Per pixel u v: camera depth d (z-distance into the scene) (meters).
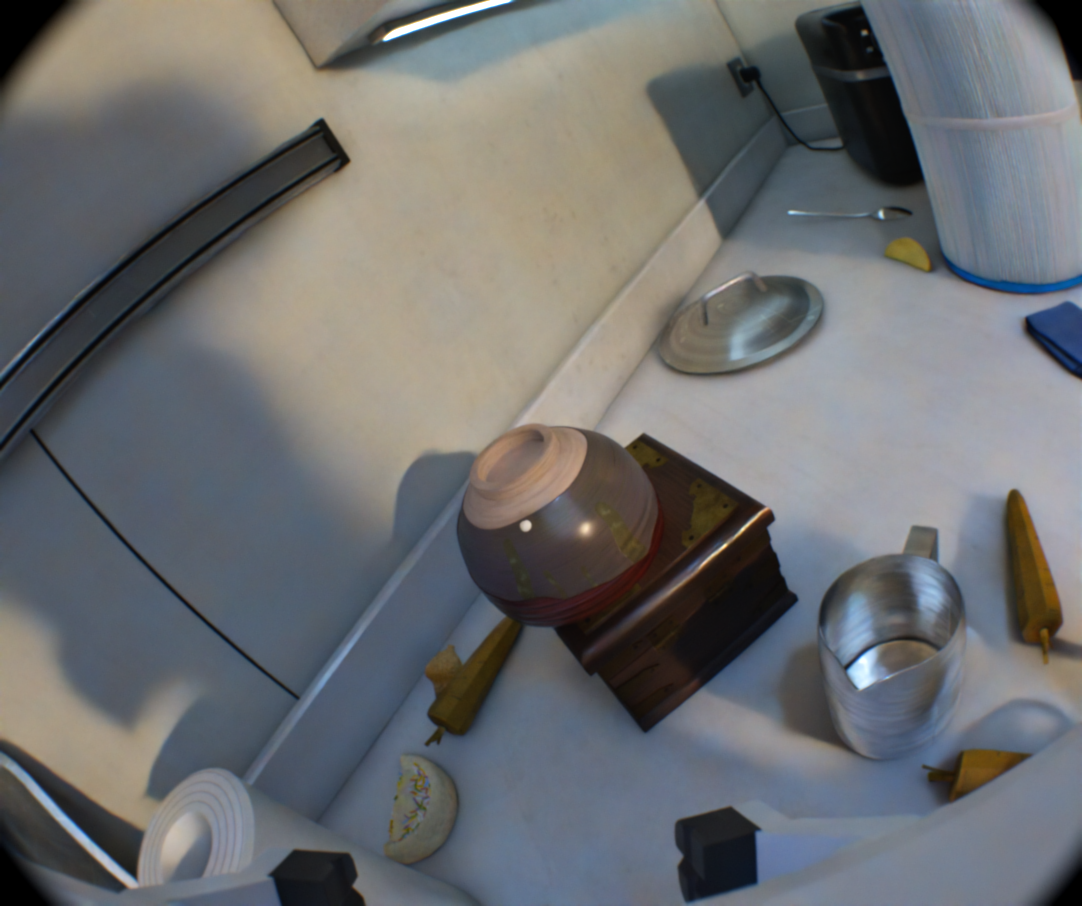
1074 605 0.255
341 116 0.443
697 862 0.075
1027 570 0.272
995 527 0.332
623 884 0.290
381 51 0.462
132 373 0.340
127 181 0.317
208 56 0.341
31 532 0.283
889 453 0.435
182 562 0.371
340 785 0.443
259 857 0.073
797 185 0.956
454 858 0.351
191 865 0.210
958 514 0.358
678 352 0.688
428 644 0.515
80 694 0.301
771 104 1.042
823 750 0.297
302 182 0.407
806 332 0.598
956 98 0.380
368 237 0.476
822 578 0.389
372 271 0.481
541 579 0.316
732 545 0.333
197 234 0.353
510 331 0.599
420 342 0.521
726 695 0.361
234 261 0.391
